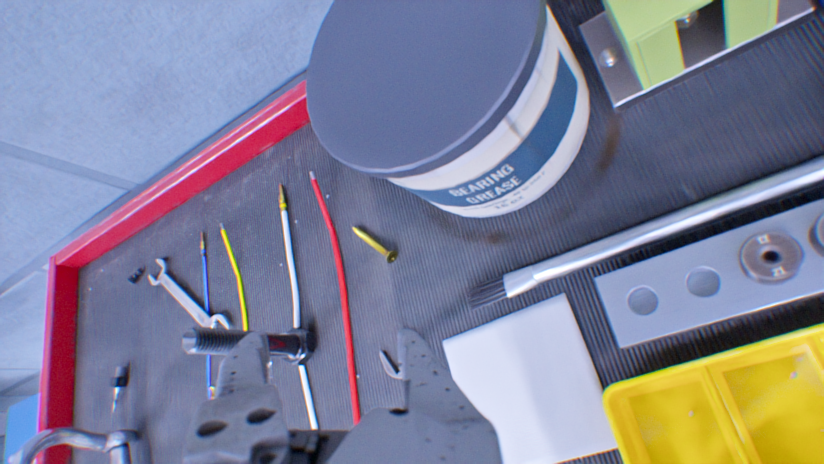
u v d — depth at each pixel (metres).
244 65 0.339
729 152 0.195
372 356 0.263
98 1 0.275
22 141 0.359
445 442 0.110
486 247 0.242
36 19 0.277
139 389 0.364
